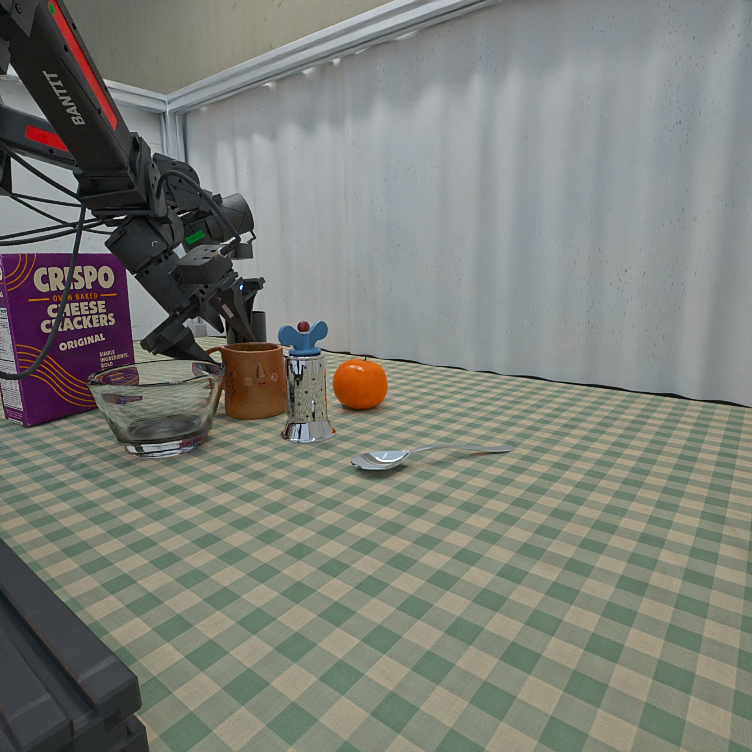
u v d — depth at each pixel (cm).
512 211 81.8
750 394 66.2
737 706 21.6
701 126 65.5
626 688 22.7
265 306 124.2
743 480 44.1
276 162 115.5
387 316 101.8
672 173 67.8
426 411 66.5
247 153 120.1
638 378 74.9
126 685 18.5
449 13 79.9
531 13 75.1
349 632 26.6
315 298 115.6
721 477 44.8
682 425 59.3
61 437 58.0
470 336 90.0
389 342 102.8
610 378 78.4
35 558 33.6
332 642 25.9
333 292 110.4
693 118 65.7
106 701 17.9
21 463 50.3
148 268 58.2
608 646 25.3
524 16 75.5
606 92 71.1
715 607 27.9
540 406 68.1
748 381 66.3
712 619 27.0
